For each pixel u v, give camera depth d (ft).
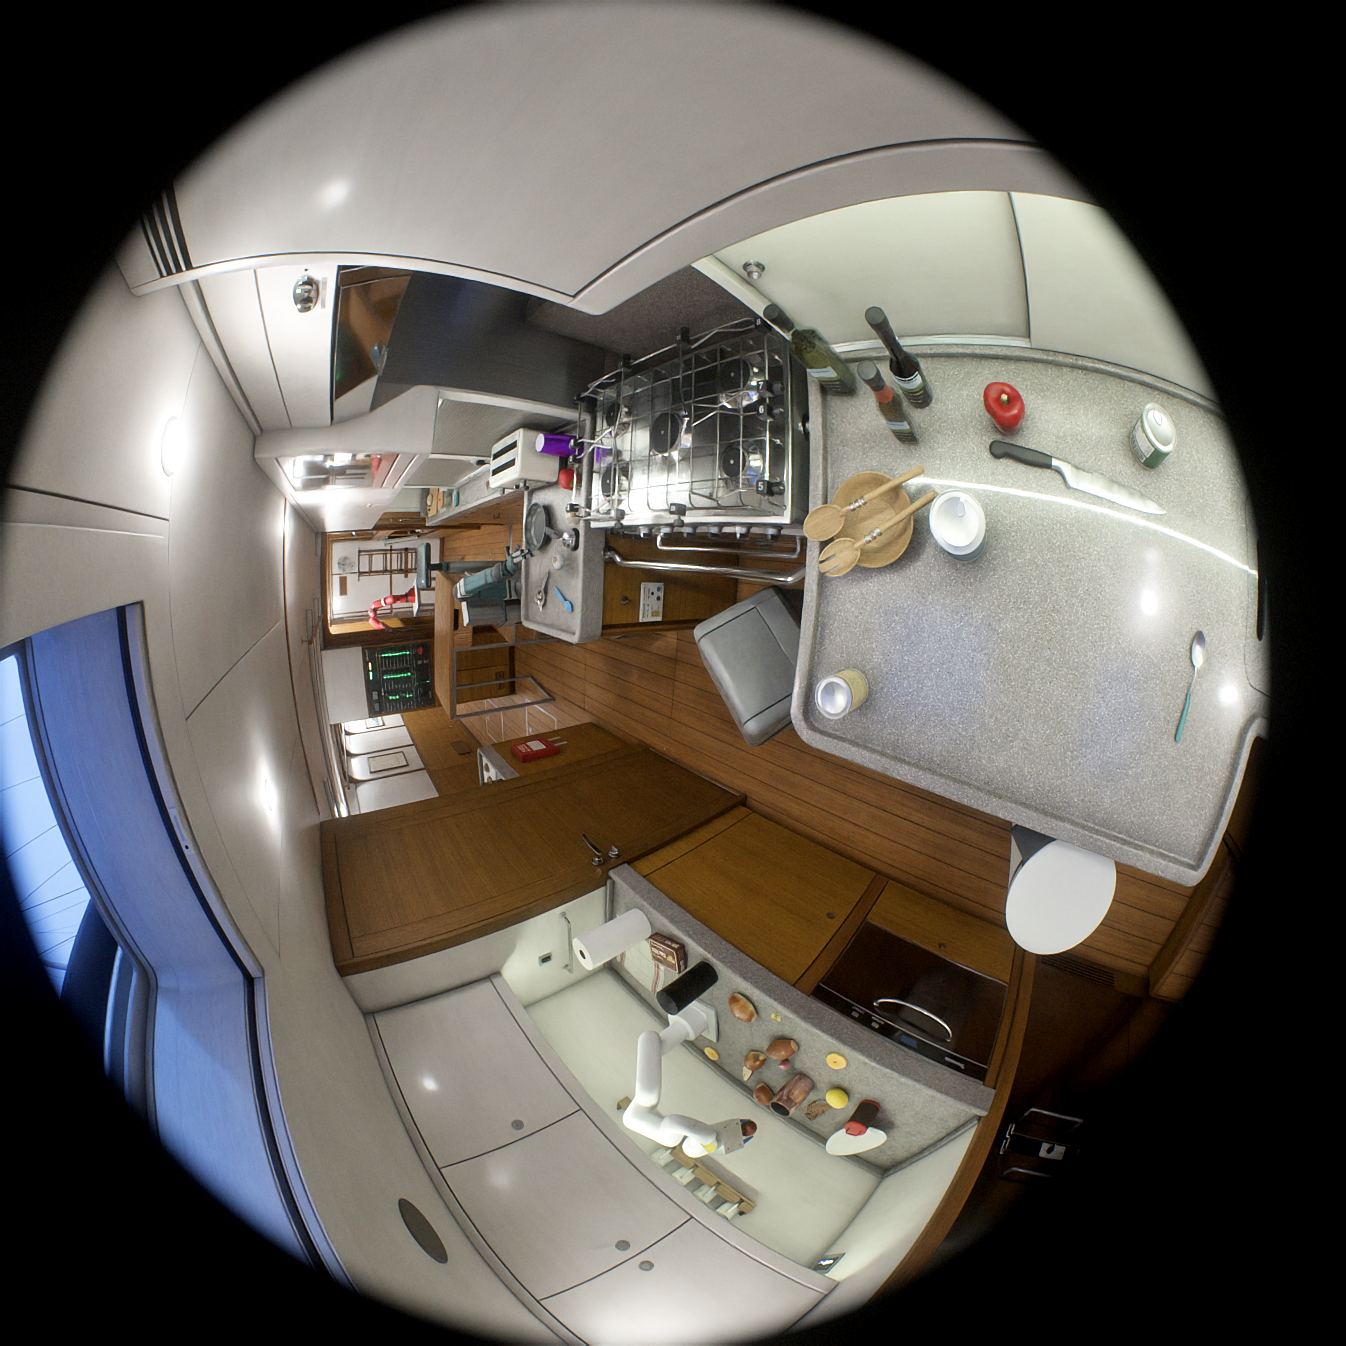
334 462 2.861
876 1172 1.534
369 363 1.844
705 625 3.847
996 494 1.515
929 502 1.745
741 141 0.347
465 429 4.559
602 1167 1.873
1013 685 1.590
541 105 0.259
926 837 4.355
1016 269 0.566
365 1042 2.447
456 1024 3.298
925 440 1.801
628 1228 1.203
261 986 1.094
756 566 6.332
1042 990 1.838
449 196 0.502
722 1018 3.669
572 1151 2.027
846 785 5.410
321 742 7.677
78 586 0.304
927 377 1.654
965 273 0.823
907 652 2.152
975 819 3.767
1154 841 0.627
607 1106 3.187
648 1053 3.125
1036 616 1.432
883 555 2.152
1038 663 1.446
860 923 3.904
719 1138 2.218
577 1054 3.947
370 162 0.283
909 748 2.177
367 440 2.869
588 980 5.254
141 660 0.745
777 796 6.434
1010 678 1.604
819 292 1.510
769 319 1.543
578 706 11.080
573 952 4.987
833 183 0.397
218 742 1.556
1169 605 0.618
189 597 1.239
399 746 17.266
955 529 1.535
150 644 0.803
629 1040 4.224
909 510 1.838
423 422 3.159
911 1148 1.415
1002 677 1.647
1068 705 1.285
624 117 0.311
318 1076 1.082
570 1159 1.935
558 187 0.541
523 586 5.972
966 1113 1.147
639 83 0.209
